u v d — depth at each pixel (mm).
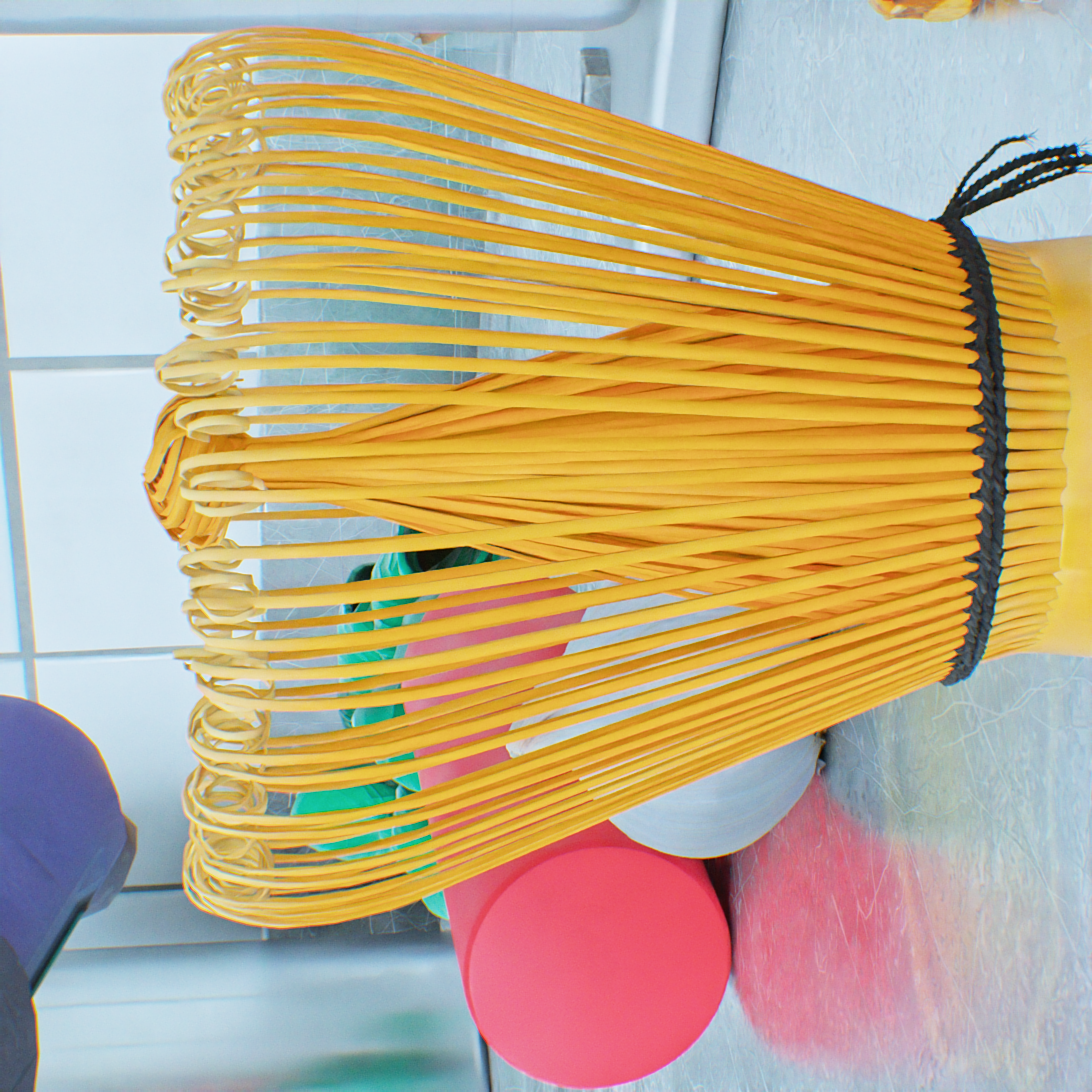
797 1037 503
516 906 553
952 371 191
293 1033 1076
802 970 497
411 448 173
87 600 1092
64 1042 1066
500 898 552
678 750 191
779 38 495
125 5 538
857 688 197
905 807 420
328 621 229
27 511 1055
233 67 196
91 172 947
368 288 970
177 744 1159
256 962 1109
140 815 1189
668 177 190
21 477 1043
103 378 1012
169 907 1236
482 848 190
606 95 599
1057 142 338
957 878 392
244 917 192
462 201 180
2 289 980
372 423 200
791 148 488
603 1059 565
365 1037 1078
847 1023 463
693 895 558
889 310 191
